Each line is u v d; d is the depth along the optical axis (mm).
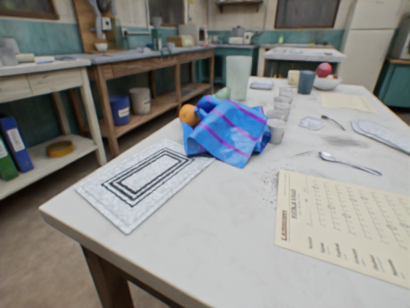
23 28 1628
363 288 255
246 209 370
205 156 522
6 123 1313
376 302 241
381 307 237
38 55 1749
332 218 351
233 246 304
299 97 1042
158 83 3330
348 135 646
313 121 734
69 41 1958
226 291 250
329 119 772
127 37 2586
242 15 4191
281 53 1905
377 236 320
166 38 3142
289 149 565
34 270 1087
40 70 1300
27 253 1171
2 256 1156
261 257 289
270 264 280
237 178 450
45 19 1754
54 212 360
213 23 4496
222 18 4378
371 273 270
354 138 627
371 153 547
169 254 293
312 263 282
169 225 338
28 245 1216
